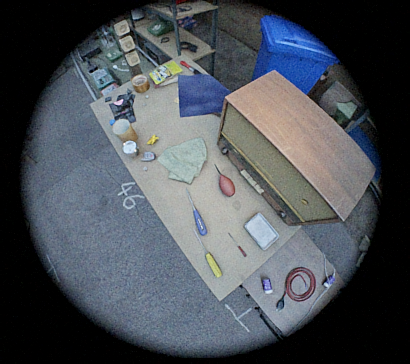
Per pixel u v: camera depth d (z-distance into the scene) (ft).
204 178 2.227
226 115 1.705
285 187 1.599
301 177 1.311
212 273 1.848
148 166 2.288
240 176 2.235
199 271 1.856
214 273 1.795
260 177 1.962
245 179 2.221
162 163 2.295
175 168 2.247
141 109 2.618
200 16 7.748
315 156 1.287
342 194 1.180
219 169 2.269
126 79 4.374
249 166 2.027
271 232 1.985
